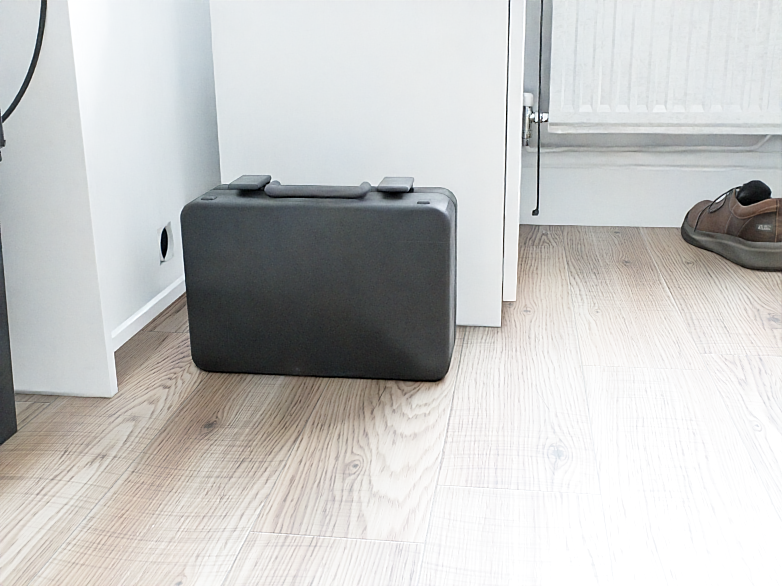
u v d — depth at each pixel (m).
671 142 1.812
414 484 0.875
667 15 1.674
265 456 0.933
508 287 1.277
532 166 1.851
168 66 1.242
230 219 1.080
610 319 1.320
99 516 0.826
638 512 0.822
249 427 0.997
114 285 1.097
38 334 1.064
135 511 0.834
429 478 0.885
